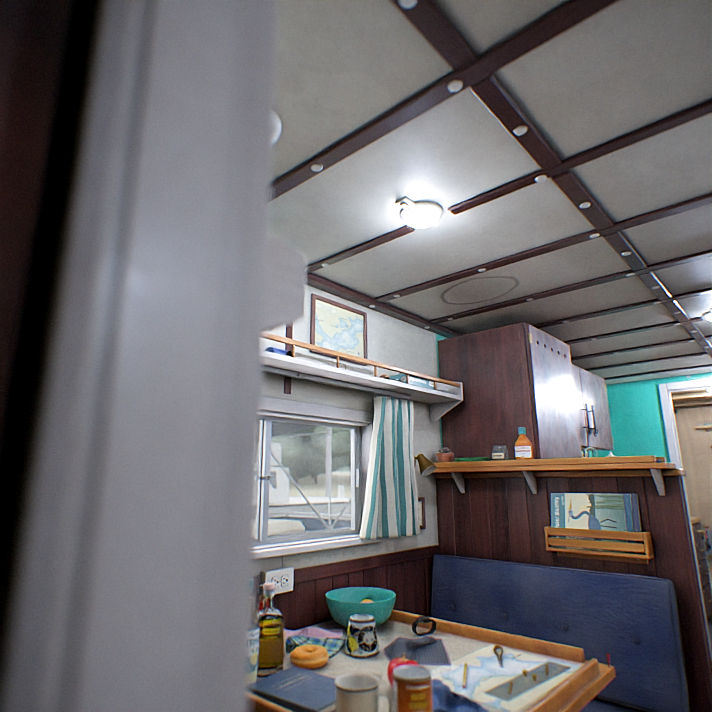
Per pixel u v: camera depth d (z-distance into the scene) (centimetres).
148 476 26.0
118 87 29.2
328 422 200.9
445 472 237.7
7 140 32.4
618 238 164.1
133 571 24.7
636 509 182.4
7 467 34.9
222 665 30.0
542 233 162.9
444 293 214.7
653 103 106.9
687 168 129.2
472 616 205.1
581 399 317.5
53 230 37.8
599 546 183.5
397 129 114.4
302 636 148.7
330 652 140.8
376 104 106.8
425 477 236.4
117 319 26.3
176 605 26.0
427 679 95.2
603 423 343.4
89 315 25.8
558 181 132.6
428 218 146.2
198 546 27.4
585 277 198.4
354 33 89.8
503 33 90.0
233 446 33.1
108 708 22.9
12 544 31.3
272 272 58.1
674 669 158.4
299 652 131.7
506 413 231.8
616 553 179.5
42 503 25.4
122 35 30.5
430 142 118.8
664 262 183.5
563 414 247.8
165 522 26.3
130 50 29.9
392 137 117.1
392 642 150.4
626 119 111.6
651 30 89.5
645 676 162.2
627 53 94.3
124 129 28.7
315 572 176.6
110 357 25.9
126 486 25.1
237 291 35.4
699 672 163.5
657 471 175.0
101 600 23.4
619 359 333.7
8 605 29.8
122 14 31.3
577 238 163.8
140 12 30.8
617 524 183.5
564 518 196.3
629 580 173.4
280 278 58.8
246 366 34.9
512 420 229.2
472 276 196.9
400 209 148.1
